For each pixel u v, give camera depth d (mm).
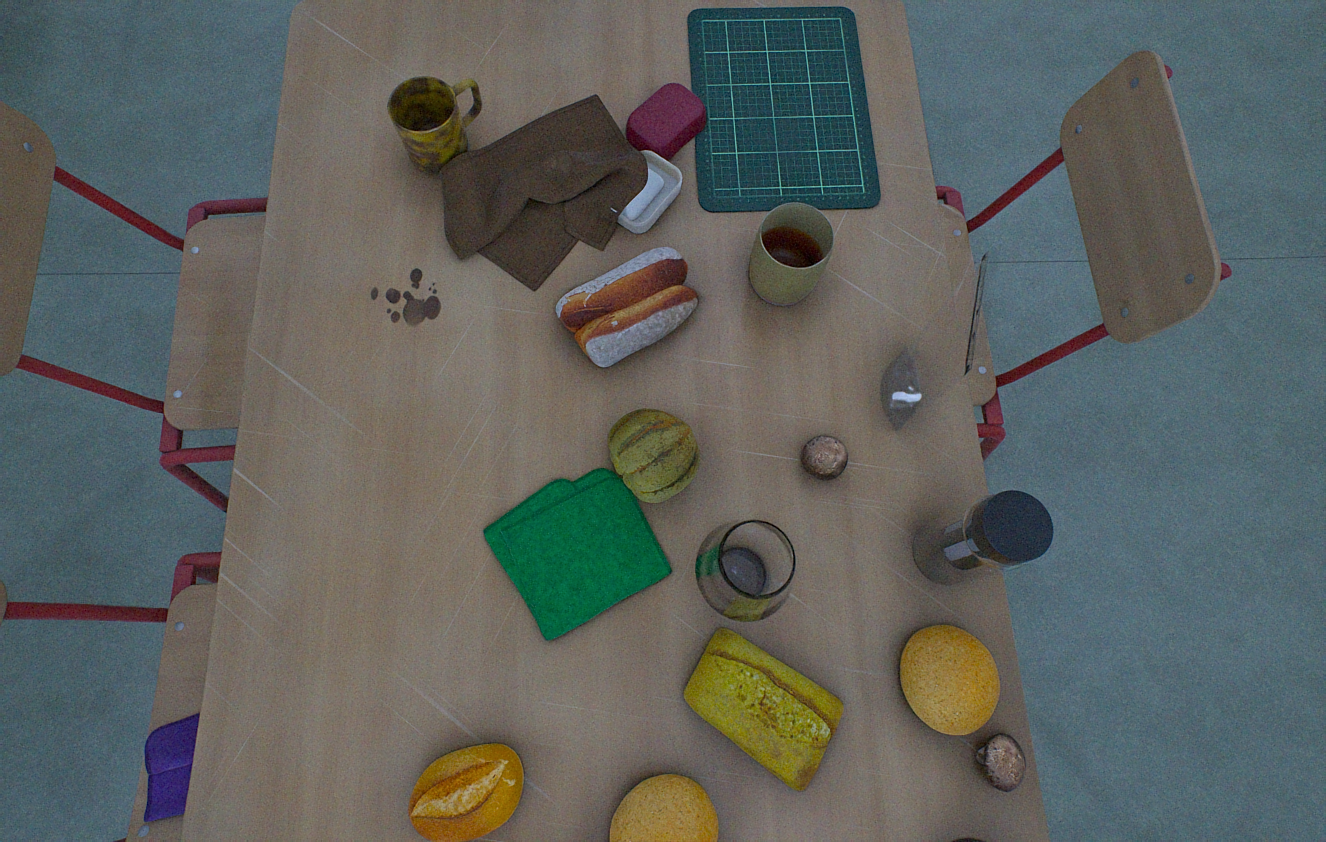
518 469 872
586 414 894
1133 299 965
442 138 918
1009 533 684
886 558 852
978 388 1192
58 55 1790
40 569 1447
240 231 1244
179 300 1206
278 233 955
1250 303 1672
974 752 794
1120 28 1890
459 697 799
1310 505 1540
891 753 792
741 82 1036
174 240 1226
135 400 1117
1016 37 1875
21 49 1791
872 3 1086
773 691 770
